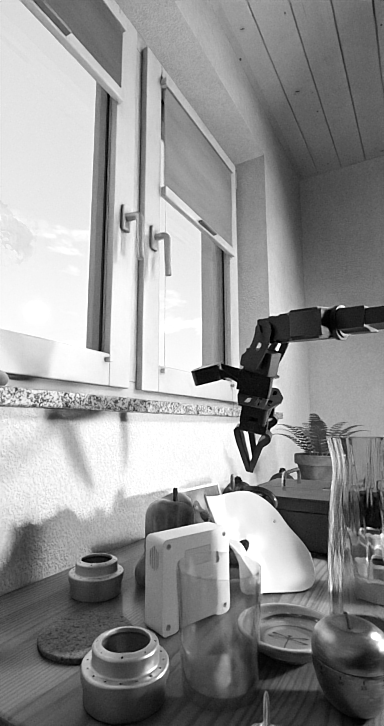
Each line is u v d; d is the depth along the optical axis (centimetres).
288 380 172.7
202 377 61.9
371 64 150.2
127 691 29.0
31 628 42.8
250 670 35.5
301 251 212.8
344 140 190.3
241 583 48.7
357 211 203.5
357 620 32.4
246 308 162.4
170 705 31.0
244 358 60.2
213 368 60.9
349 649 29.3
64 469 62.1
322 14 132.0
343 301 201.2
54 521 59.7
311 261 212.3
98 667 30.6
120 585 51.8
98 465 68.6
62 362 78.4
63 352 78.8
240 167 172.6
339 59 148.2
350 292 200.0
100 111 103.5
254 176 168.5
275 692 32.6
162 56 123.0
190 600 43.5
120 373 93.4
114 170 98.0
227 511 57.6
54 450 60.7
